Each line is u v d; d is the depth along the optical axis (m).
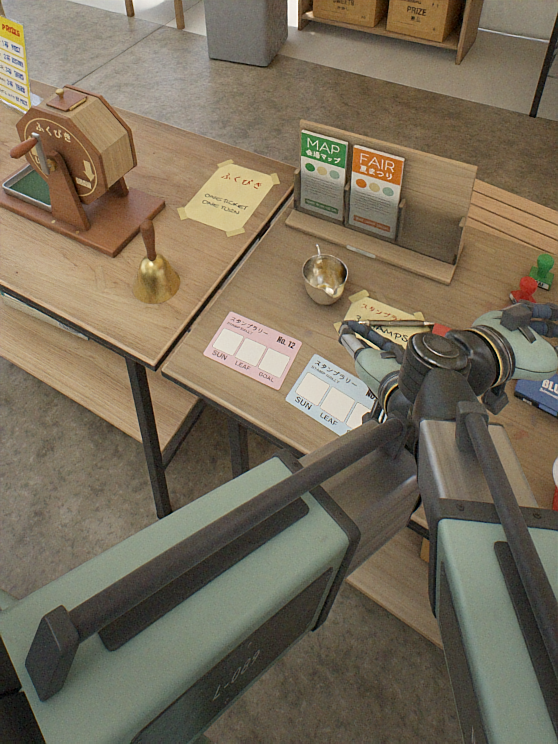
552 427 1.021
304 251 1.324
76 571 0.419
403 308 1.201
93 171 1.274
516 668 0.389
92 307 1.232
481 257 1.298
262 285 1.255
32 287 1.280
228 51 3.357
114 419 1.576
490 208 1.796
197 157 1.601
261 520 0.476
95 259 1.332
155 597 0.418
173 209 1.446
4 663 0.360
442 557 0.464
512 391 1.067
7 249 1.369
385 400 0.819
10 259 1.345
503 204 1.808
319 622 0.535
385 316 1.187
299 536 0.504
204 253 1.331
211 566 0.451
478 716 0.384
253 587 0.452
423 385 0.622
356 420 1.031
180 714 0.401
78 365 1.700
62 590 0.406
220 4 3.215
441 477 0.513
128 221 1.392
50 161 1.285
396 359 0.870
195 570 0.444
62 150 1.293
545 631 0.382
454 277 1.258
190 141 1.658
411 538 1.355
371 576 1.306
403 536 1.358
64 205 1.364
